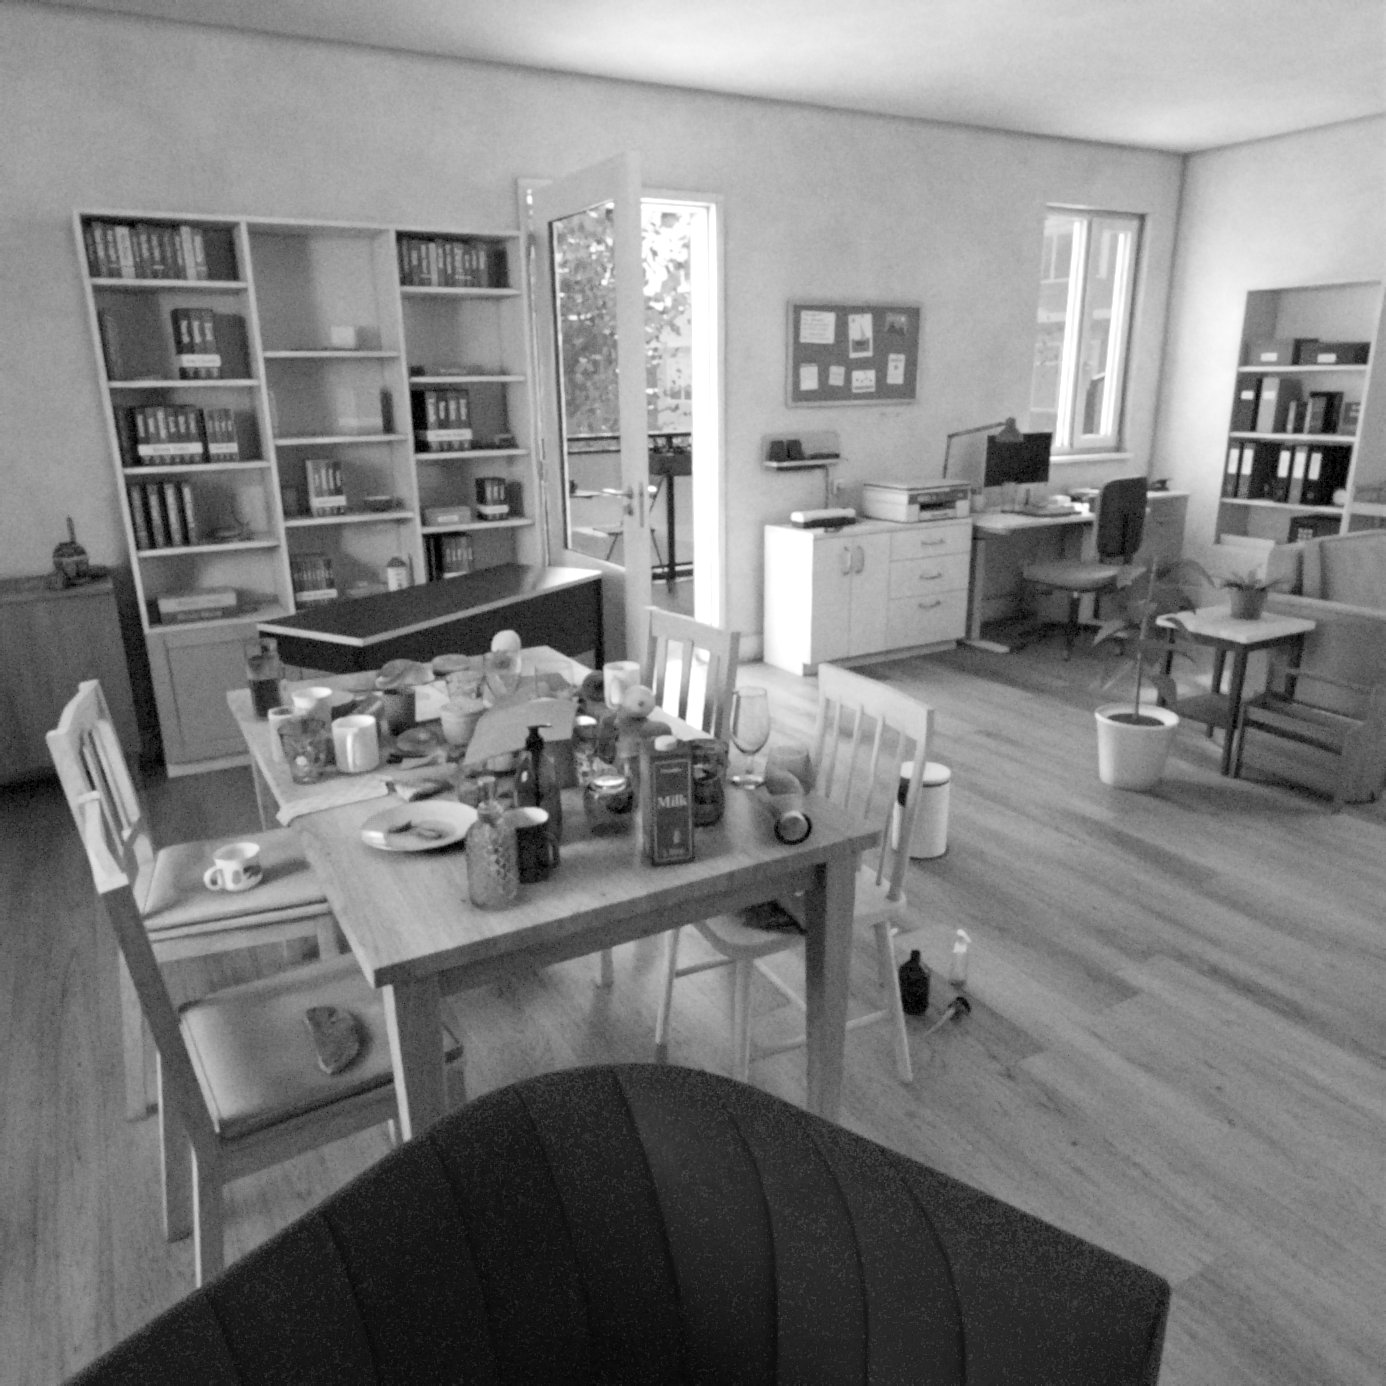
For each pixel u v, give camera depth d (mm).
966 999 2553
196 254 3758
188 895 2215
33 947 2911
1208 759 4175
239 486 4232
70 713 2099
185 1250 1884
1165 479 6265
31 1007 2630
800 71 4531
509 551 4864
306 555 4305
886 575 5438
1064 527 6687
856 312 5497
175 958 2163
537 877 1602
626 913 1557
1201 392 6549
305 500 4369
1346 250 5692
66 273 3805
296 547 4398
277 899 2205
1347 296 5694
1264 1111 2194
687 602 7229
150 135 3826
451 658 2787
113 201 3821
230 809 3834
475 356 4566
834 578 5275
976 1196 981
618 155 3799
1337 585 4227
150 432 3825
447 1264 1038
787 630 5457
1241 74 4683
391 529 4573
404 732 2216
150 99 3800
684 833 1645
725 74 4558
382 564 4591
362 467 4449
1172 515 6265
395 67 4164
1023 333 6116
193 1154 1529
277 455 4273
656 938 2907
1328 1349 1660
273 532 4226
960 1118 2187
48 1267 1853
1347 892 3102
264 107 3979
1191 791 3861
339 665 3272
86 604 3734
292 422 4270
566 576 4087
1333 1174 2020
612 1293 1096
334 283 4219
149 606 4179
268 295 4114
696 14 3798
